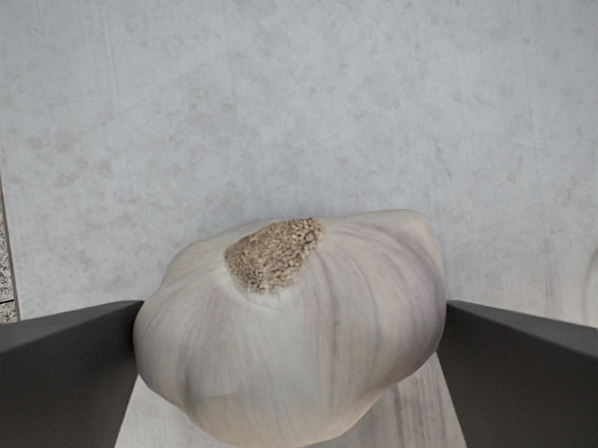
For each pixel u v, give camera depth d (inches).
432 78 5.39
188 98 5.22
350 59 5.32
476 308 3.67
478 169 5.44
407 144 5.38
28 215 5.13
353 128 5.34
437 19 5.38
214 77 5.23
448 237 5.43
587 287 5.54
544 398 2.46
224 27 5.23
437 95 5.39
